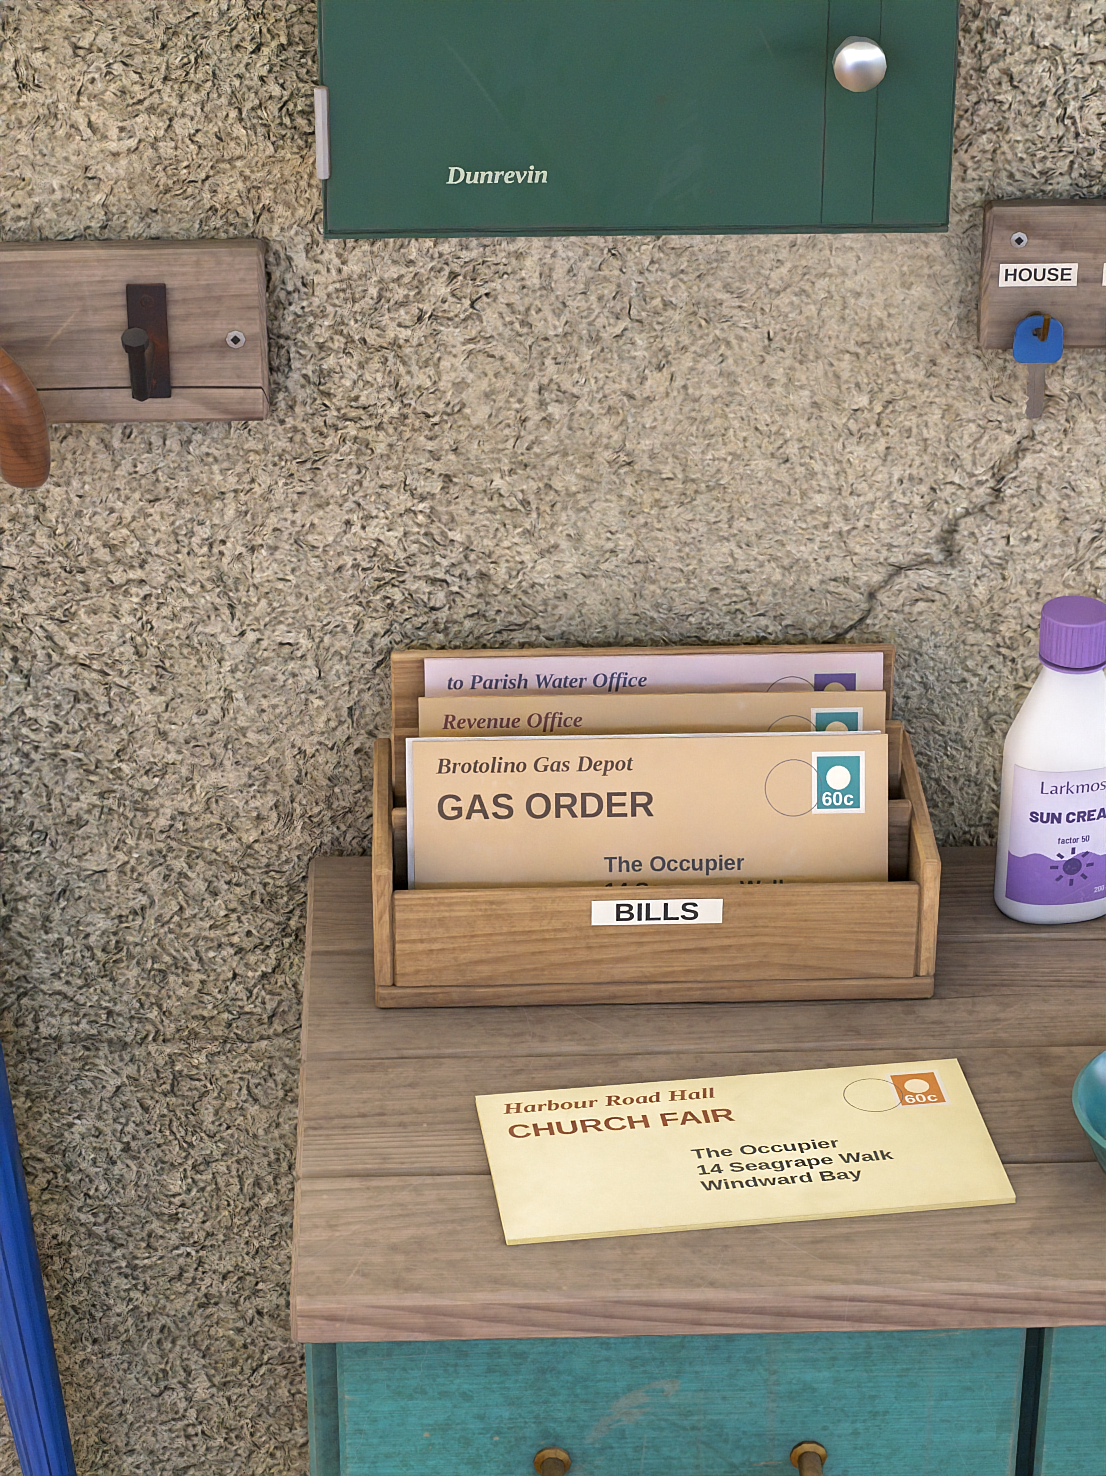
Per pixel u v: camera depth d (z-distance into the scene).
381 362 1.735
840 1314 1.543
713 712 1.751
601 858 1.723
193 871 1.863
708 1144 1.625
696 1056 1.692
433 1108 1.655
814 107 1.574
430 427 1.753
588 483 1.772
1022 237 1.698
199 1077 1.924
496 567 1.791
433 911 1.702
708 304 1.731
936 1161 1.613
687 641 1.814
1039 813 1.763
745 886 1.704
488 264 1.716
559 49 1.558
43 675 1.810
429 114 1.570
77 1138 1.940
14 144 1.681
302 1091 1.669
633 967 1.720
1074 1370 1.578
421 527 1.779
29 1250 1.896
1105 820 1.770
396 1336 1.540
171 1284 1.984
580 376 1.745
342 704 1.823
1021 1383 1.583
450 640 1.809
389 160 1.579
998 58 1.679
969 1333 1.566
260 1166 1.952
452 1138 1.634
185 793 1.843
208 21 1.654
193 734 1.828
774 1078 1.671
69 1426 2.026
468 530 1.781
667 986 1.726
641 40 1.558
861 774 1.723
